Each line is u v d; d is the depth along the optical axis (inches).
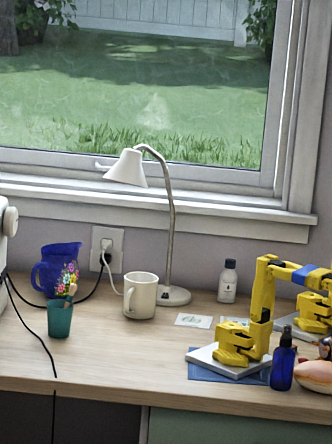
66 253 127.55
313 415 106.25
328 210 128.99
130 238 131.60
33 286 124.12
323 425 107.35
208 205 128.88
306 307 122.15
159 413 108.35
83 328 119.28
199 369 111.98
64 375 108.64
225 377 110.73
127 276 123.45
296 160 127.50
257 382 110.23
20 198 130.92
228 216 128.46
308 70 124.97
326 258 130.37
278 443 108.15
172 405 107.11
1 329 117.52
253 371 111.97
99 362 111.88
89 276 133.10
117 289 130.27
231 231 129.93
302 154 127.30
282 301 130.60
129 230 131.37
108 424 137.46
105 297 127.75
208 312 125.89
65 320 115.92
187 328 121.31
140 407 136.61
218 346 113.46
